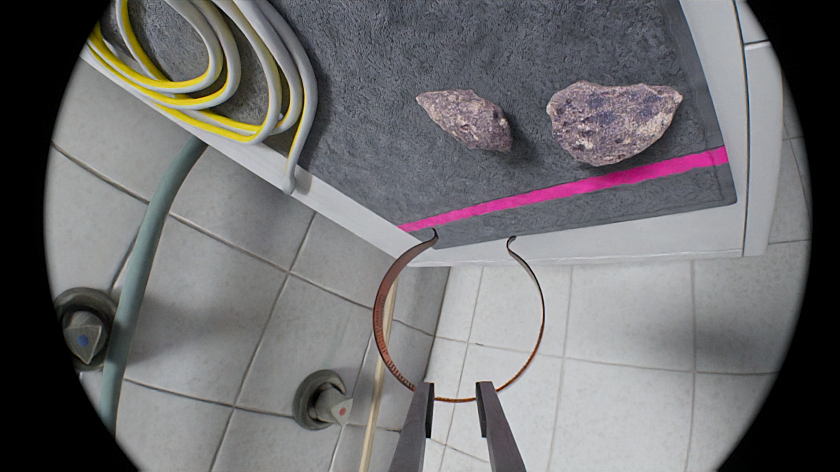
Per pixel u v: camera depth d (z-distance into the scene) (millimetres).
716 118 129
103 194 252
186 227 304
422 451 107
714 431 285
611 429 350
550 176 198
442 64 147
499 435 109
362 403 441
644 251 255
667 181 173
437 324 578
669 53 113
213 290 318
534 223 253
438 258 396
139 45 177
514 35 126
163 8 150
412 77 159
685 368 336
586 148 137
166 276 287
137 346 260
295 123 217
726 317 332
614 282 433
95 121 248
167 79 203
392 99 175
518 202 233
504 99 156
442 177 230
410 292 533
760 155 142
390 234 366
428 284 568
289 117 201
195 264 308
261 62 164
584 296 449
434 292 579
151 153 284
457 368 511
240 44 164
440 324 572
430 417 125
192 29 161
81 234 236
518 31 124
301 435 369
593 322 425
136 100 275
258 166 300
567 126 140
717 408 295
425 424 122
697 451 286
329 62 163
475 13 122
